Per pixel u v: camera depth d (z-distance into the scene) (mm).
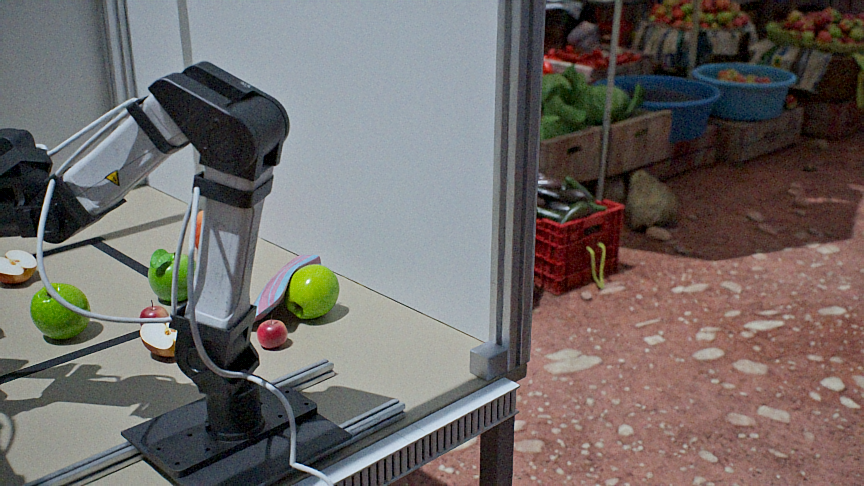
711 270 3980
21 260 1623
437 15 1326
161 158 1035
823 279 3902
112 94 2022
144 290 1596
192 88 968
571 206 3706
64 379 1327
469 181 1365
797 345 3377
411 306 1535
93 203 1058
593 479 2656
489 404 1287
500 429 1391
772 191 4901
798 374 3191
